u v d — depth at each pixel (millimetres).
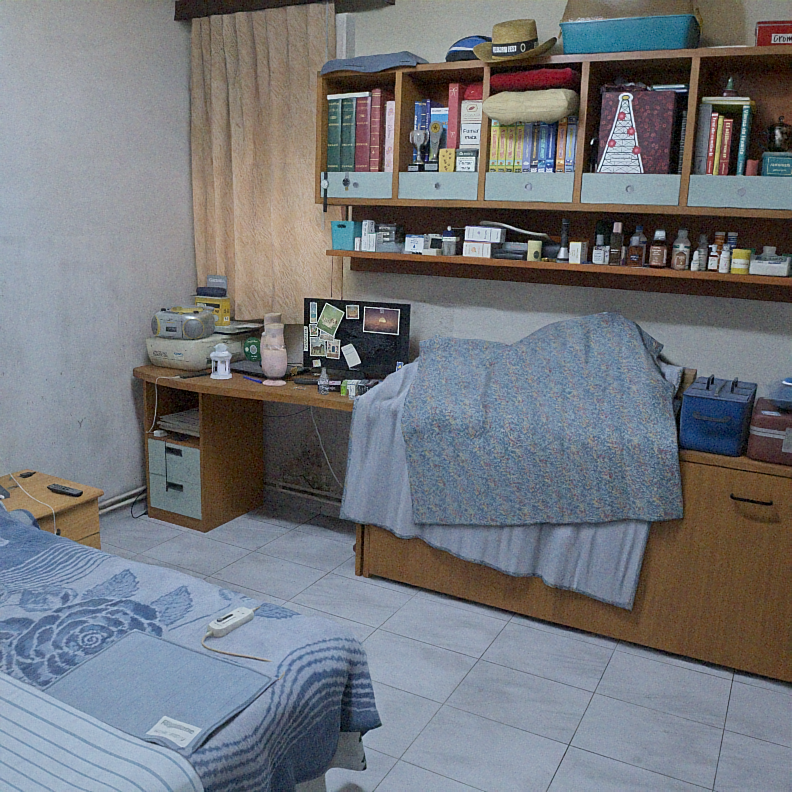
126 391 3663
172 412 3795
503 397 2816
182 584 1975
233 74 3504
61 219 3203
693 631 2593
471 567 2956
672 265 2825
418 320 3462
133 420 3728
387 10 3269
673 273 2702
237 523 3733
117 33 3316
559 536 2719
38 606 1836
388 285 3502
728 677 2543
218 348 3395
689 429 2531
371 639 2729
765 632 2480
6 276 3009
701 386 2661
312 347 3443
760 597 2469
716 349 2892
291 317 3628
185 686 1544
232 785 1409
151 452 3670
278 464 3984
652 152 2653
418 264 3391
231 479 3725
